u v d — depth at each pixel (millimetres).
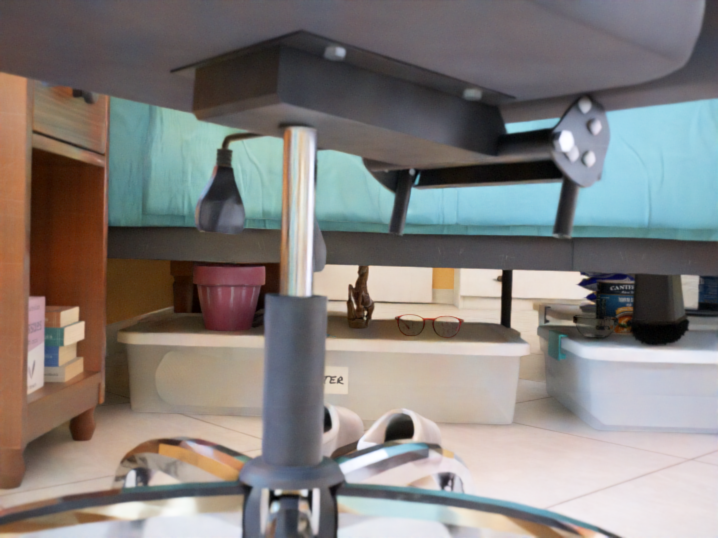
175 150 1382
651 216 1338
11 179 1038
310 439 630
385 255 1406
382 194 1372
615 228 1368
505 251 1400
